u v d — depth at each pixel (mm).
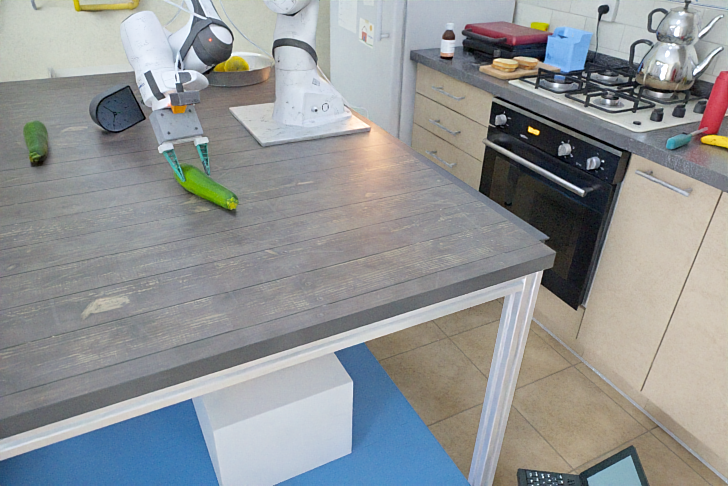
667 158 1460
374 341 2116
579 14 2347
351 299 836
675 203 1511
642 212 1611
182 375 714
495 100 2017
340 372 1291
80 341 737
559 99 1829
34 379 676
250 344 744
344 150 1359
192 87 1102
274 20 3038
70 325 765
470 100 2215
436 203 1123
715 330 1486
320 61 3276
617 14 2186
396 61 2475
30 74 2631
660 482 1620
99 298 819
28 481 1304
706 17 1886
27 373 684
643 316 1687
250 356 754
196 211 1063
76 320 774
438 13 2458
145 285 850
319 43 3220
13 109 1550
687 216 1487
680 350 1597
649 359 1702
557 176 1755
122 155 1289
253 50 3063
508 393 1154
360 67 2752
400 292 855
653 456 1698
